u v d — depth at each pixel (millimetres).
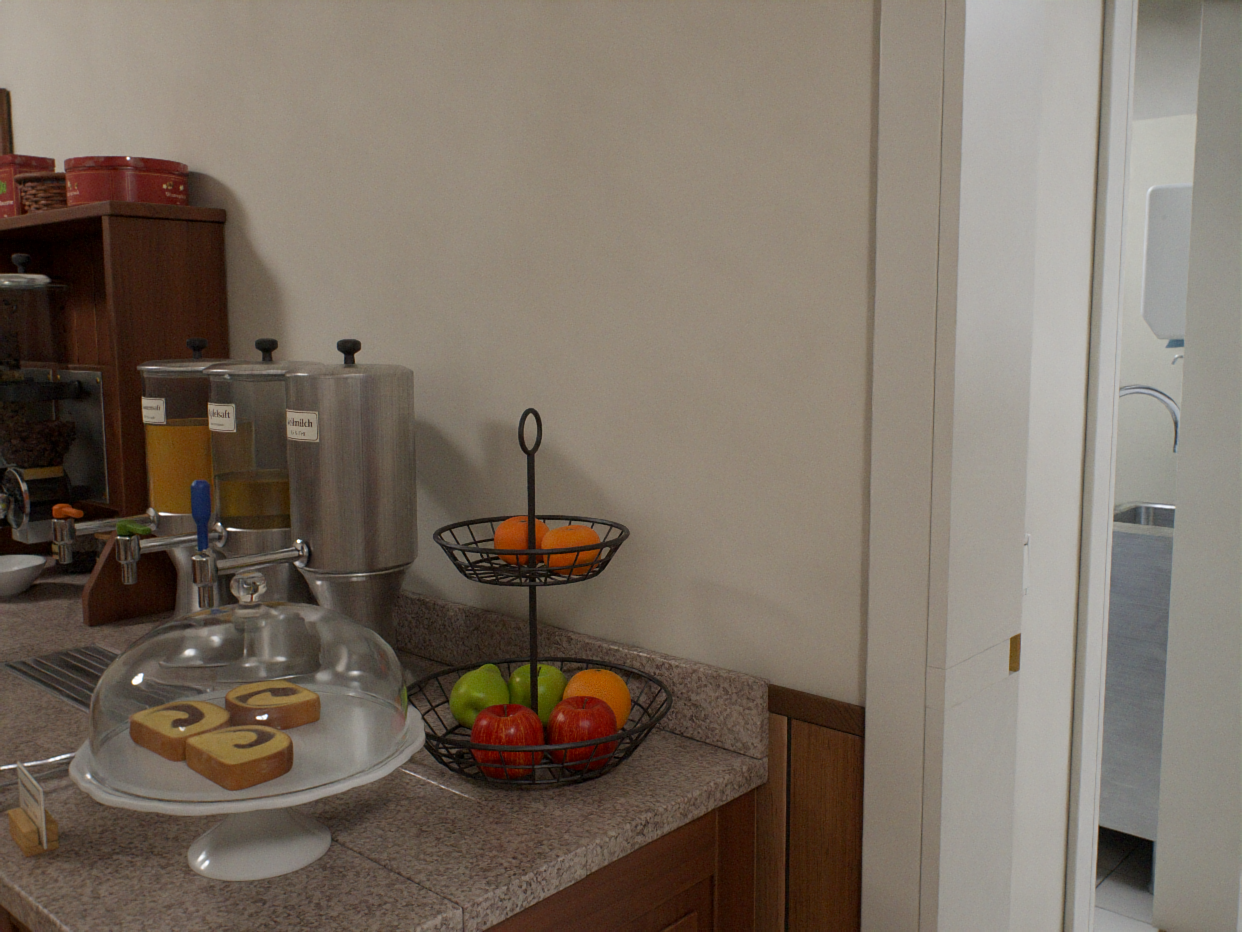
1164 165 3070
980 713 1135
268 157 1781
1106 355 1611
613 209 1314
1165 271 2530
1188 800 2511
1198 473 2436
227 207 1876
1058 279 1503
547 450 1424
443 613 1558
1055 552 1569
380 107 1583
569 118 1347
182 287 1840
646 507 1322
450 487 1558
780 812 1227
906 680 1098
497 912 946
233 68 1825
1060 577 1590
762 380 1197
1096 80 1547
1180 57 4130
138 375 1798
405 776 1181
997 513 1129
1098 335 1591
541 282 1403
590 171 1332
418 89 1525
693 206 1237
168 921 897
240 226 1855
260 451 1878
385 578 1410
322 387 1351
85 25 2156
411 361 1589
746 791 1205
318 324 1732
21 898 943
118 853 1012
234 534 1505
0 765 1216
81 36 2171
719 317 1227
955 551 1065
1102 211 1572
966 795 1126
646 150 1273
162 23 1962
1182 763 2512
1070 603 1626
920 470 1068
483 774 1120
